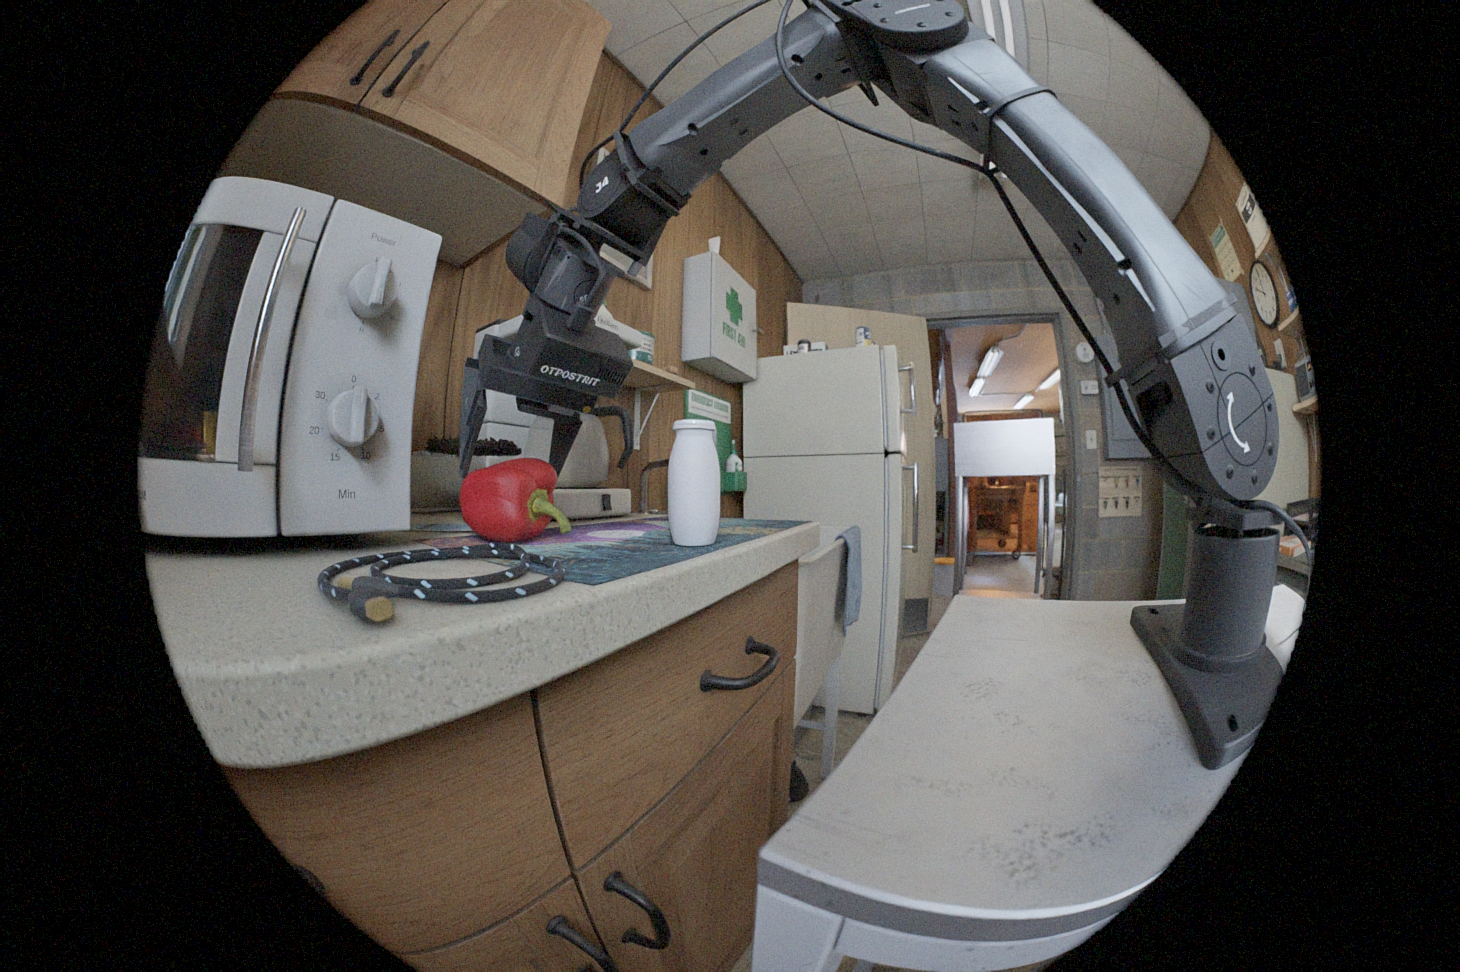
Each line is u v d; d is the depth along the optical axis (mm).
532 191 508
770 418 1698
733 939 383
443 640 121
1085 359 1971
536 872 157
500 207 527
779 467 1674
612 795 227
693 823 326
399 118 285
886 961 50
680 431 342
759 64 195
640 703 263
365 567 193
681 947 268
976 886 51
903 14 127
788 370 1668
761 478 1708
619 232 298
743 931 417
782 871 72
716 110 218
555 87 506
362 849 75
